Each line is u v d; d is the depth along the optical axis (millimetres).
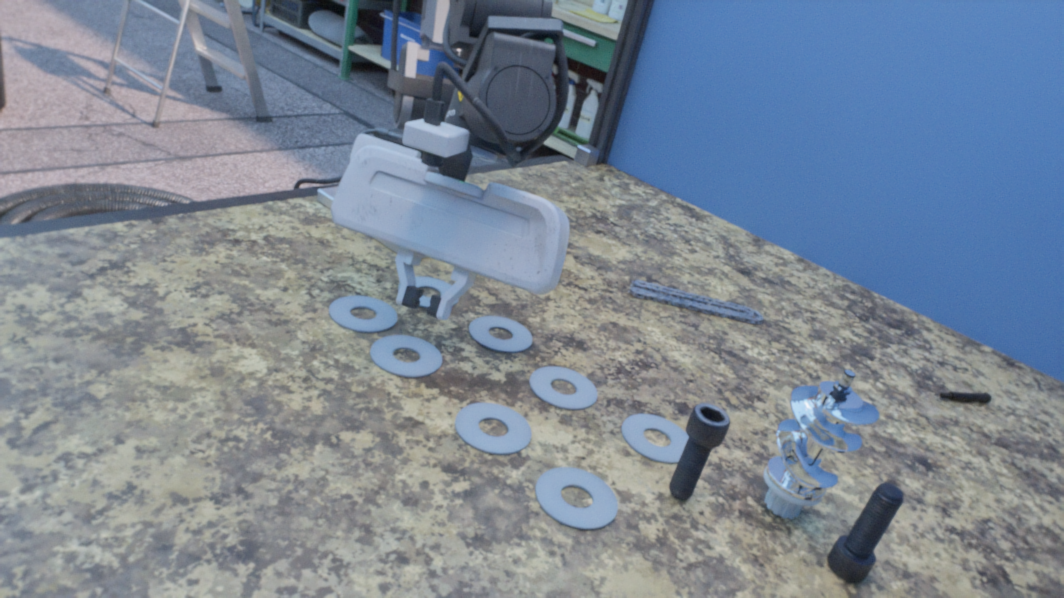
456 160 587
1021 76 898
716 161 1164
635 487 571
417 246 626
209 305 644
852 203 1051
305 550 449
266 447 515
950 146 960
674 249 1019
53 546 412
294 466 506
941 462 708
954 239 981
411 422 574
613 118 1237
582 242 963
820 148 1062
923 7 945
